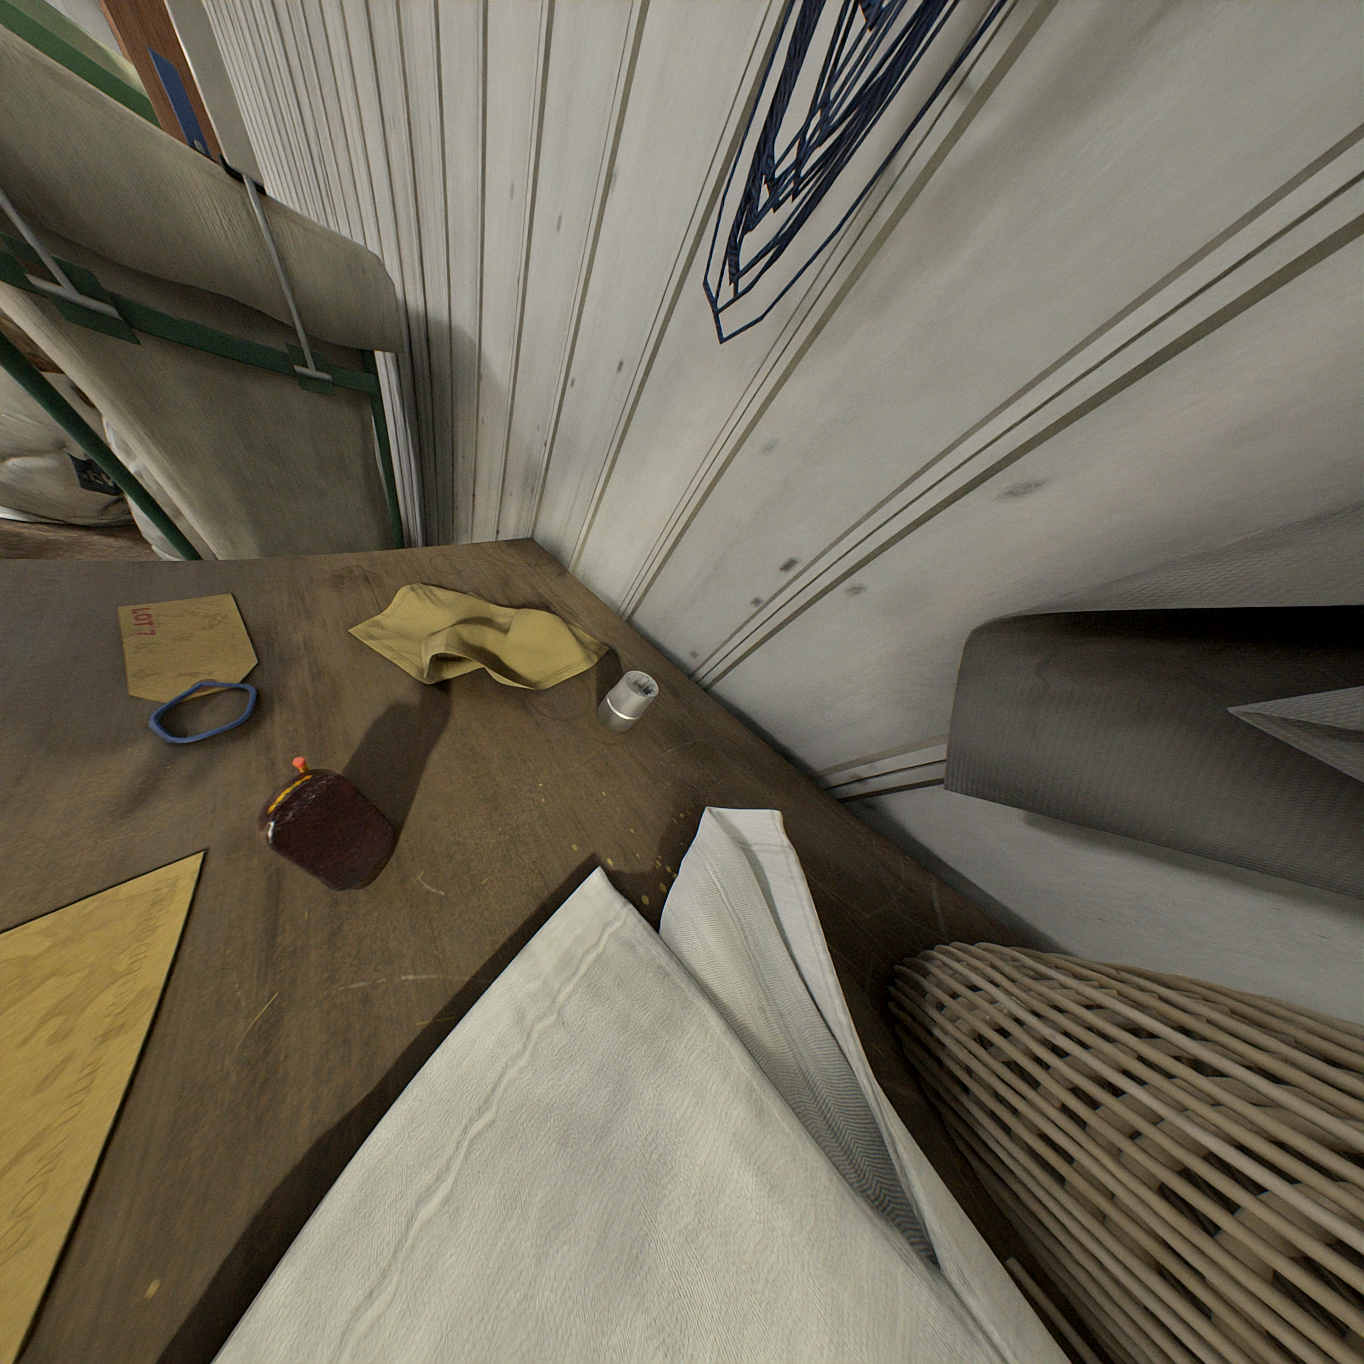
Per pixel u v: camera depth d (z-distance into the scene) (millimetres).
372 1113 116
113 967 129
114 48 2629
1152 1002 124
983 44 174
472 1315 101
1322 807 150
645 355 285
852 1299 107
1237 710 136
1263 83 149
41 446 1249
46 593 236
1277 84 148
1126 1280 117
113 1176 110
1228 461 154
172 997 126
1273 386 150
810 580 228
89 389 488
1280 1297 105
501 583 349
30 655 205
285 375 507
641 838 185
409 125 515
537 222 361
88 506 1415
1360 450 146
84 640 216
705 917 151
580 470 381
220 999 126
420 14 453
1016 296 171
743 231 210
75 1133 113
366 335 479
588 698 253
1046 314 168
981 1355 110
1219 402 153
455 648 213
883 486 200
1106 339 160
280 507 605
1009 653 171
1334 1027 123
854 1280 108
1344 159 142
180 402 490
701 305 252
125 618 231
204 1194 109
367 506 682
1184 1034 120
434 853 162
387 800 175
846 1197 115
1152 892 190
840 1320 105
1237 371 152
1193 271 152
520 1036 126
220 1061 120
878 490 201
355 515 682
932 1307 111
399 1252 104
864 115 165
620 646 307
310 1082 118
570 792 196
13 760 169
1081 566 171
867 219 193
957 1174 140
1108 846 191
